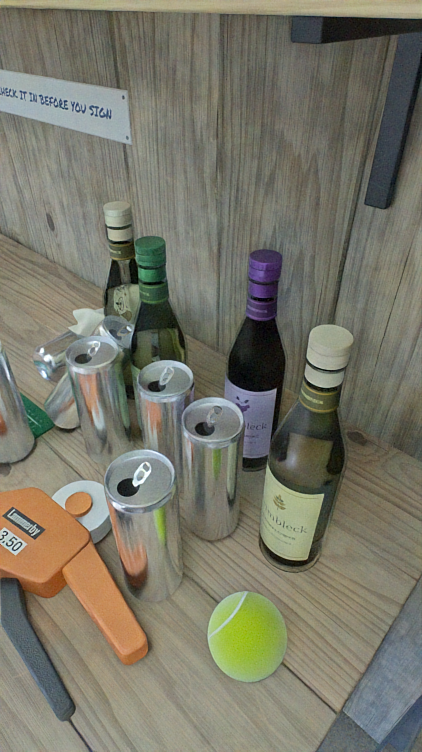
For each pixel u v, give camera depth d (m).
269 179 0.558
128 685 0.393
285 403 0.660
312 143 0.500
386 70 0.420
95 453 0.557
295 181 0.535
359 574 0.466
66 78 0.725
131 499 0.355
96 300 0.883
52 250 1.022
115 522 0.370
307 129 0.497
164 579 0.419
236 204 0.610
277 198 0.562
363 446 0.597
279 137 0.523
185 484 0.456
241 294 0.681
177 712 0.378
